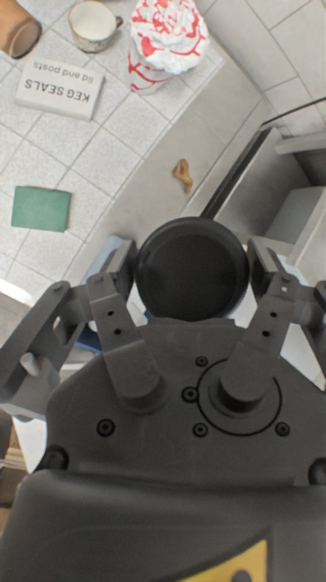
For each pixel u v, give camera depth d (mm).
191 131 350
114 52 259
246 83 351
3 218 287
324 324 87
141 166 342
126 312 74
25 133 260
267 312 69
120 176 334
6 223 291
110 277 101
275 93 371
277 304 71
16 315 1181
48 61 214
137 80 250
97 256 346
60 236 329
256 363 52
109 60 262
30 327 78
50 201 287
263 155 440
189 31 166
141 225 374
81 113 257
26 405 60
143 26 154
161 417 51
